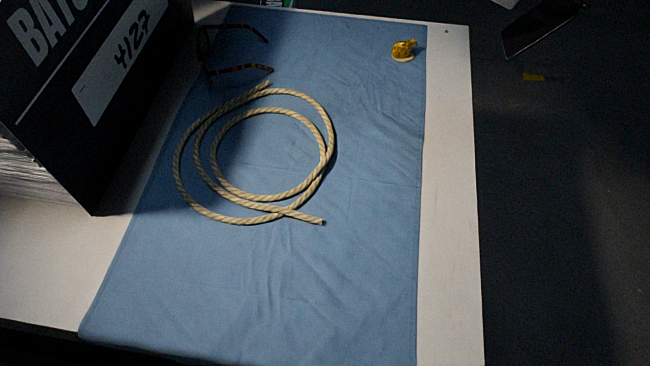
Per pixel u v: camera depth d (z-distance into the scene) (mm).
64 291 545
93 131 557
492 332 1340
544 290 1414
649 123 1816
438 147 671
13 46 386
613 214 1572
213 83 748
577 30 2163
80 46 487
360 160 657
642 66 2013
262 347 503
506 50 407
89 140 552
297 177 640
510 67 2013
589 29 2167
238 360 496
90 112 540
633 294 1405
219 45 806
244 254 571
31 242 583
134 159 661
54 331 1160
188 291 543
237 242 581
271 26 839
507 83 1954
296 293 541
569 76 1978
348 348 504
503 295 1406
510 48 403
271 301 535
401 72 765
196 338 509
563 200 1607
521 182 1653
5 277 556
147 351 537
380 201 616
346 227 592
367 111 713
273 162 655
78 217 605
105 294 542
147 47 661
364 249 574
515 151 1737
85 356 1307
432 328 517
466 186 630
